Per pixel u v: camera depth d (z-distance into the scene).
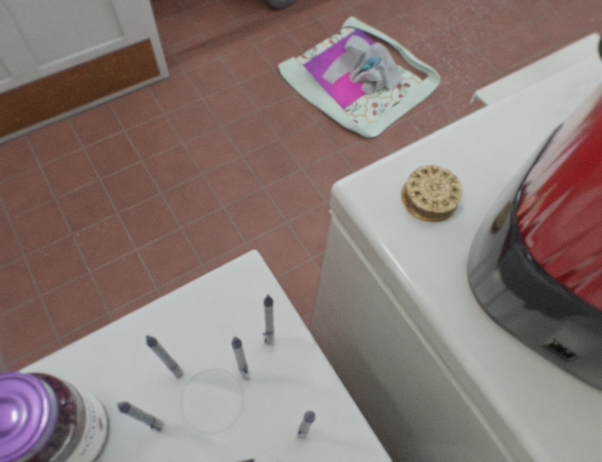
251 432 0.496
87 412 0.431
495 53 1.951
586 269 0.402
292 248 1.537
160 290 1.461
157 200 1.600
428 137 0.676
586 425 0.509
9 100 1.562
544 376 0.531
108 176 1.636
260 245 1.538
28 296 1.440
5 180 1.616
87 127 1.724
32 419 0.371
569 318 0.448
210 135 1.725
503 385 0.525
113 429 0.494
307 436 0.496
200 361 0.527
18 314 1.415
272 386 0.517
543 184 0.424
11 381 0.383
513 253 0.461
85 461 0.449
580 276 0.411
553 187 0.406
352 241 0.670
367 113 1.772
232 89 1.824
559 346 0.505
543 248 0.427
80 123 1.731
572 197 0.384
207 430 0.496
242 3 2.037
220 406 0.507
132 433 0.493
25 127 1.674
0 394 0.378
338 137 1.738
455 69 1.905
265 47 1.927
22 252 1.502
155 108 1.772
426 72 1.888
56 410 0.384
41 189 1.605
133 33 1.608
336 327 0.941
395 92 1.822
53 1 1.404
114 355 0.527
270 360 0.530
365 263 0.657
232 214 1.585
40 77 1.557
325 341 1.079
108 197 1.599
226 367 0.525
